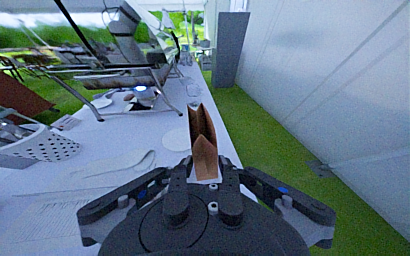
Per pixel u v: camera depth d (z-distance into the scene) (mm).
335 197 804
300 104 1134
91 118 515
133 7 238
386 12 584
